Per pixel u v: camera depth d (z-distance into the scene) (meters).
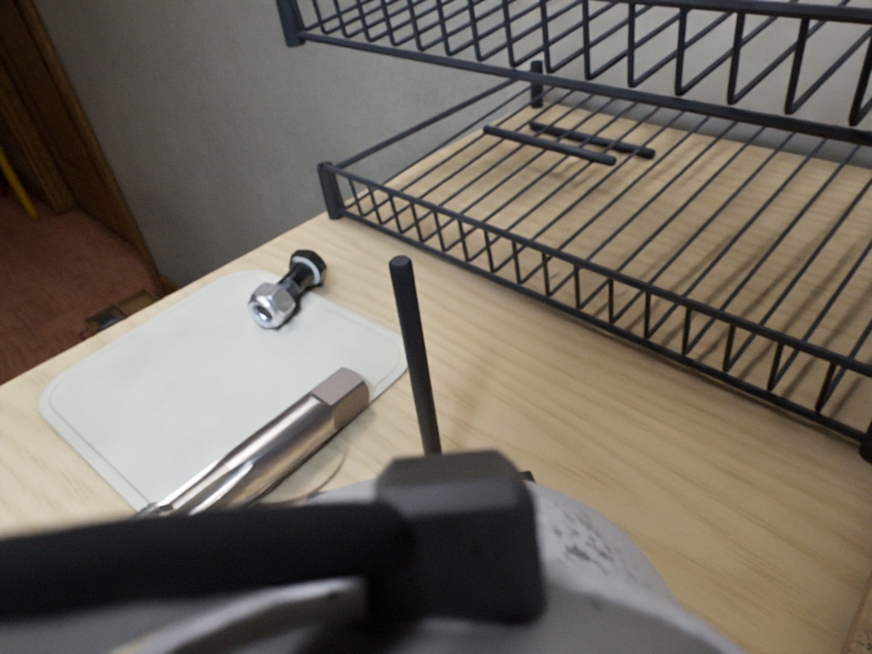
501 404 0.297
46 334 1.957
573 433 0.279
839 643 0.201
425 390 0.222
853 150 0.394
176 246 1.731
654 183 0.447
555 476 0.262
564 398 0.296
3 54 2.214
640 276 0.364
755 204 0.411
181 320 0.376
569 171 0.475
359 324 0.354
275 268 0.413
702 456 0.262
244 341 0.353
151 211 1.725
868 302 0.325
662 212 0.415
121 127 1.539
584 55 0.250
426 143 0.774
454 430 0.288
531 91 0.572
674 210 0.416
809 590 0.215
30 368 1.832
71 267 2.267
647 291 0.285
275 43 0.890
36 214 2.591
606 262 0.378
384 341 0.340
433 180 0.488
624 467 0.262
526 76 0.276
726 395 0.287
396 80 0.753
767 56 0.459
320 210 1.051
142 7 1.123
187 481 0.279
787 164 0.447
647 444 0.270
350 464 0.279
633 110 0.556
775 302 0.311
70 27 1.428
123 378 0.340
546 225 0.390
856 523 0.232
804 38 0.193
